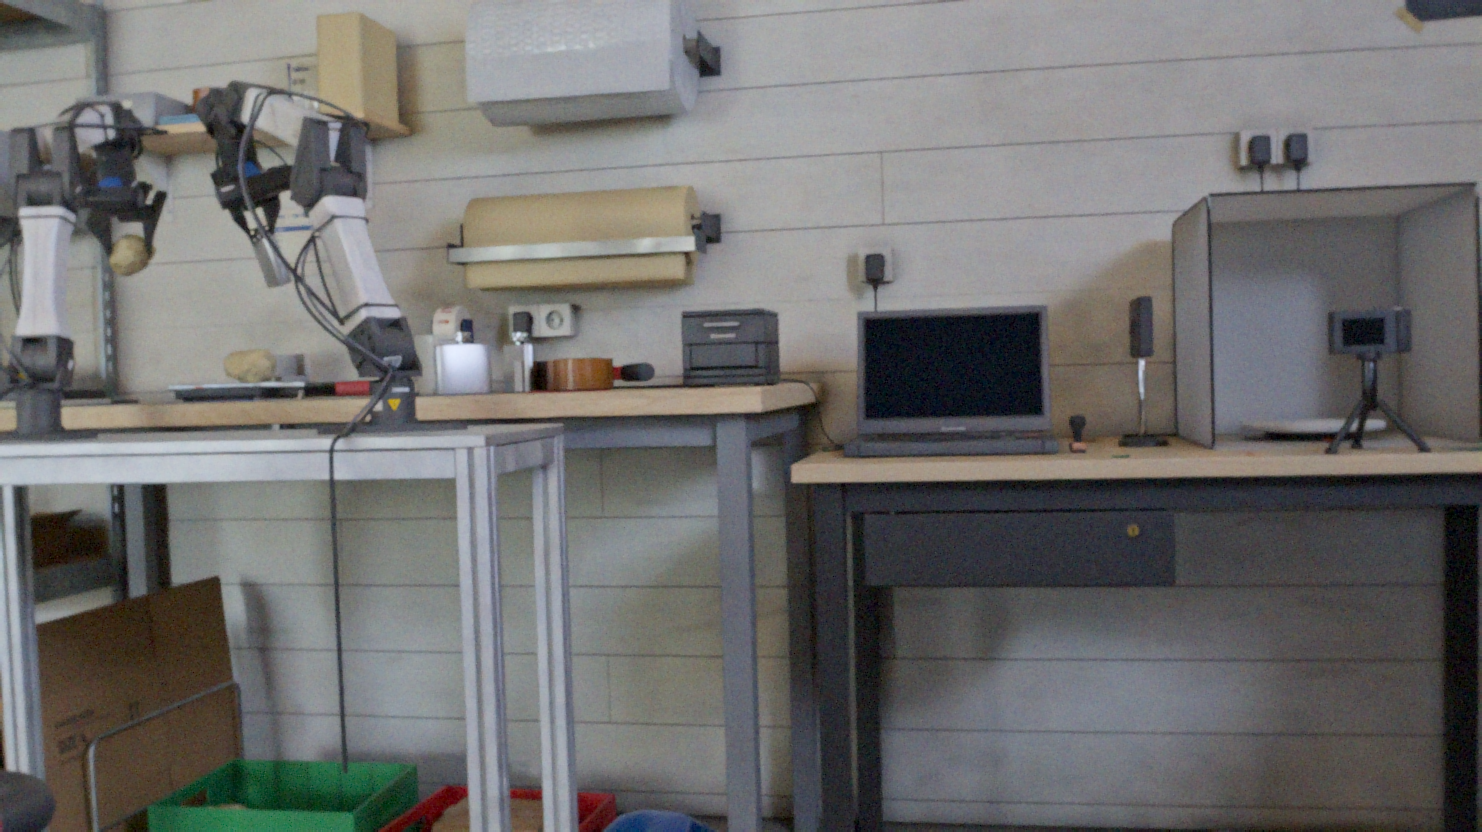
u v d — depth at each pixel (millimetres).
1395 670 2443
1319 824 2479
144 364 2918
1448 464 1816
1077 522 1938
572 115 2529
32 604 2072
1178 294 2365
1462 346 2019
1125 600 2534
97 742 2310
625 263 2518
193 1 2864
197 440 1671
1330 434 2126
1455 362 2053
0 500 2039
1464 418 2018
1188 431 2286
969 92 2555
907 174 2584
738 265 2654
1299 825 2486
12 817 493
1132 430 2520
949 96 2563
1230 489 1914
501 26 2448
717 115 2651
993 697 2589
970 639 2593
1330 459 1846
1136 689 2536
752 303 2652
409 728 2827
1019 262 2549
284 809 2606
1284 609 2478
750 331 2137
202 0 2860
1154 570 1919
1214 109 2470
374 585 2834
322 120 1819
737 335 2141
